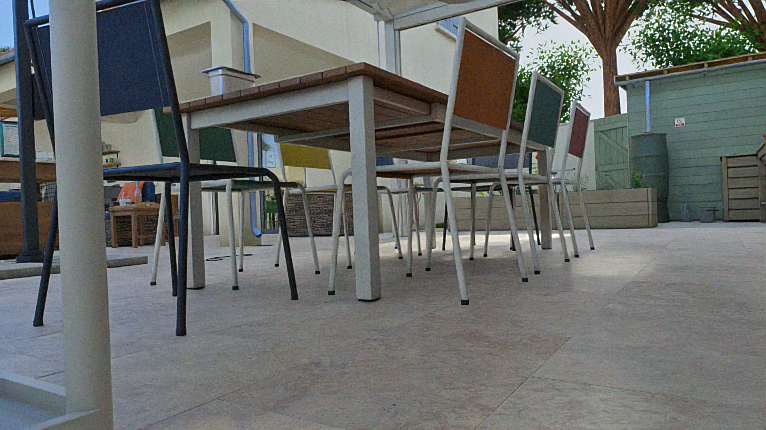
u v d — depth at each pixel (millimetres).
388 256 3391
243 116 1961
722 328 1148
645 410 711
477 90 1722
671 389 786
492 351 1033
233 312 1578
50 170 4070
